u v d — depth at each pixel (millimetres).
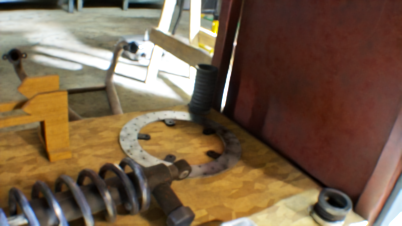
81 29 2316
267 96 798
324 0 620
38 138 642
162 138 729
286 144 768
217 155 693
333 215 529
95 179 434
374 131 575
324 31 635
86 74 1524
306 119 709
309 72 684
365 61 570
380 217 593
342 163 645
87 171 447
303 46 685
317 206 557
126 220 489
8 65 1488
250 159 708
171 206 479
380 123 563
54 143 584
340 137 642
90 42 2029
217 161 675
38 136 648
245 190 607
